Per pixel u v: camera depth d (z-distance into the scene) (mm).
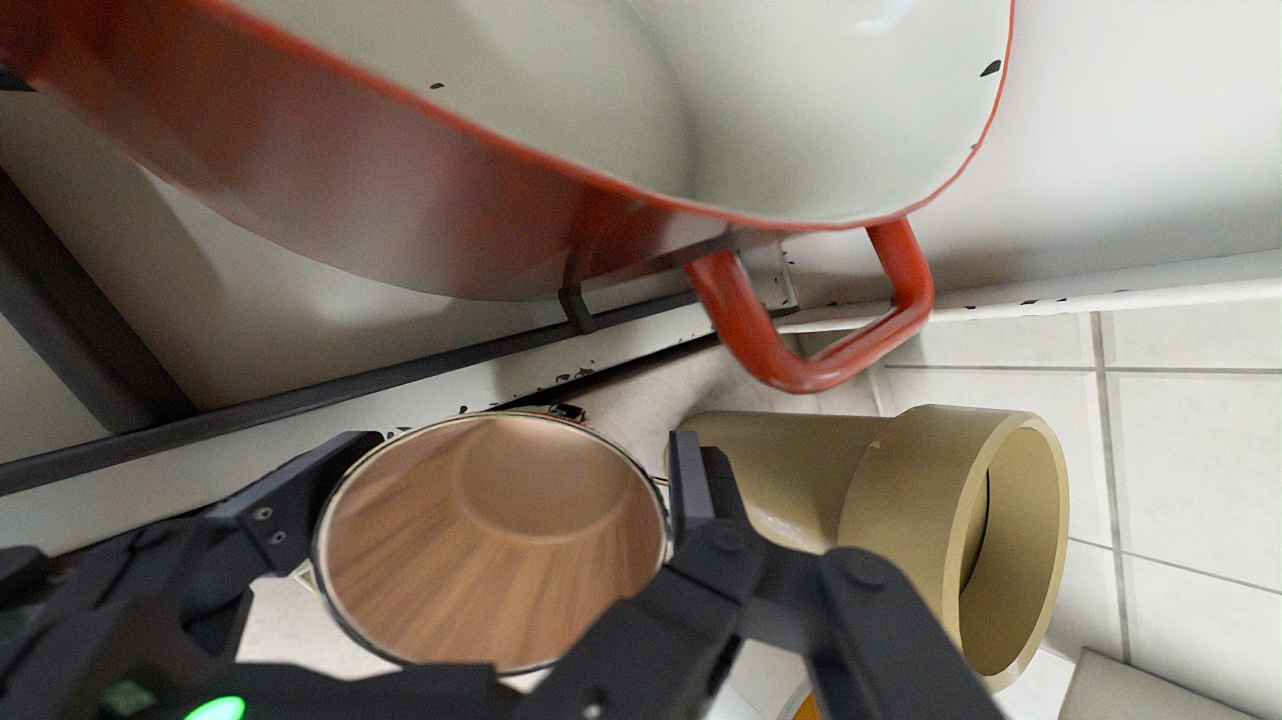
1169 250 120
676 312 255
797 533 147
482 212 55
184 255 137
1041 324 207
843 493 134
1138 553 223
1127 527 221
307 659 148
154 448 112
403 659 84
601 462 154
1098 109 117
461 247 74
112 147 129
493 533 146
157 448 112
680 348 308
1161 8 103
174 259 136
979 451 112
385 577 98
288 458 153
